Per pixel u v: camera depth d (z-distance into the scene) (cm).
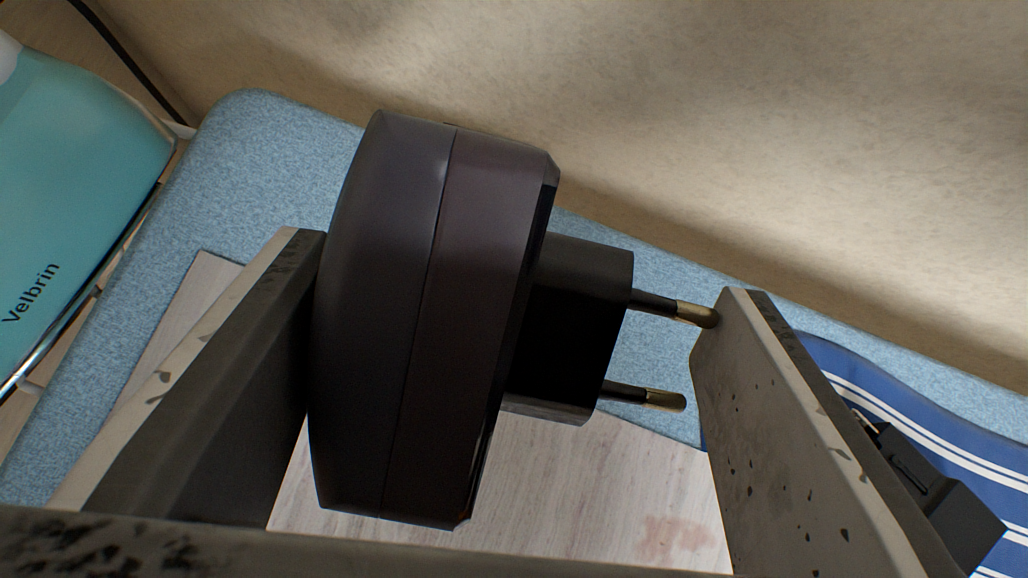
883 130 26.1
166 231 29.7
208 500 5.7
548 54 30.0
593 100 32.2
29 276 26.6
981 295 36.0
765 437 7.9
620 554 28.2
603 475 29.0
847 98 25.2
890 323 44.8
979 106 22.9
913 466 28.3
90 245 28.8
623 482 29.0
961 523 27.3
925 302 39.6
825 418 7.0
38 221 26.0
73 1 27.9
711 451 9.5
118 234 30.3
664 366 30.6
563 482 28.7
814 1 21.4
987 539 27.1
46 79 25.1
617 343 30.7
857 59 23.0
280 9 35.4
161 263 29.3
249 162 30.9
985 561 30.0
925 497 27.9
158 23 43.5
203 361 6.2
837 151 28.6
